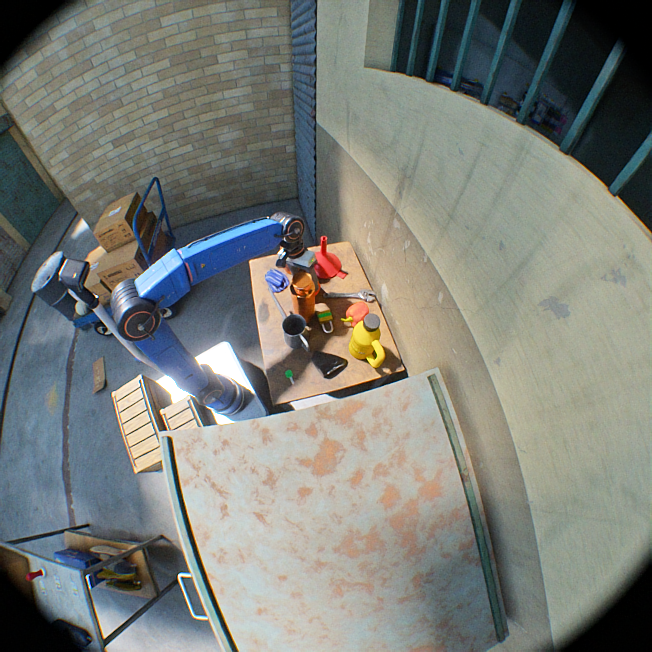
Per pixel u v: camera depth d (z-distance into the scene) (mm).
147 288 439
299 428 515
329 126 975
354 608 279
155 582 621
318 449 492
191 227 2322
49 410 1227
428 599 275
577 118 130
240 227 595
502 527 344
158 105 1142
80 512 861
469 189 368
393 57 406
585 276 188
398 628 235
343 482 454
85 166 1214
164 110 1205
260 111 1543
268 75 1255
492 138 261
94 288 1193
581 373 208
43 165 2463
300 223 674
